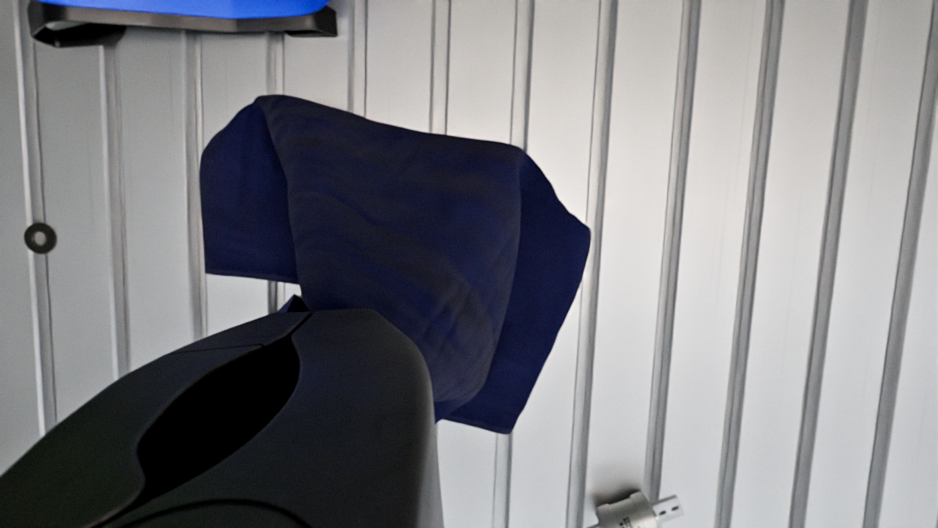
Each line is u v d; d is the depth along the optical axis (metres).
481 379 0.288
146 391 0.100
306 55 0.318
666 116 0.322
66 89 0.320
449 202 0.266
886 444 0.349
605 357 0.341
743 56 0.318
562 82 0.320
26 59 0.323
